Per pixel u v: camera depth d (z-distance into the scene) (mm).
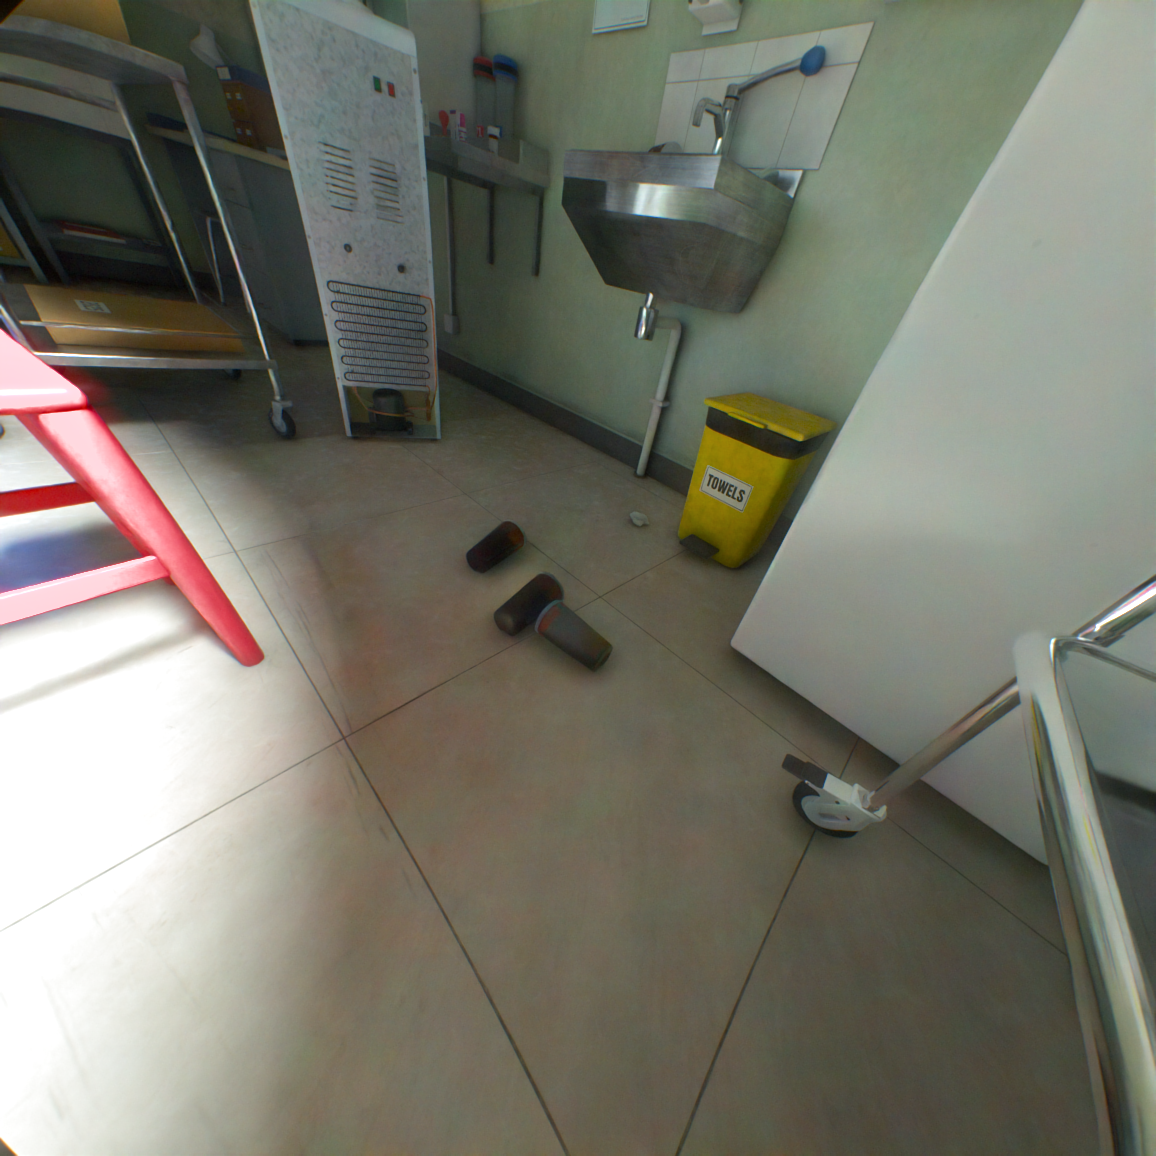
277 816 565
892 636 677
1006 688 440
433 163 1558
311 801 584
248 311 2620
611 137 1338
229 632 680
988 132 852
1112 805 254
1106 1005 177
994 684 608
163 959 457
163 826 541
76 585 534
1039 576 538
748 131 1092
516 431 1839
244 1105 399
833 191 1020
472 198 1836
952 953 578
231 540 979
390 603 905
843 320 1083
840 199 1016
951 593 604
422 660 802
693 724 790
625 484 1586
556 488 1465
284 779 600
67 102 2136
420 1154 392
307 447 1406
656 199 941
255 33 2602
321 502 1163
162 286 2806
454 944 494
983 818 681
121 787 568
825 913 583
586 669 852
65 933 465
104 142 2266
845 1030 499
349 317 1263
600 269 1241
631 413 1640
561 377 1829
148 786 573
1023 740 609
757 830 654
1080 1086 508
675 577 1160
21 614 512
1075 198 437
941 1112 469
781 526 1375
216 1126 390
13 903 478
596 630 946
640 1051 456
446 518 1203
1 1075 395
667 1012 481
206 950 465
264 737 642
